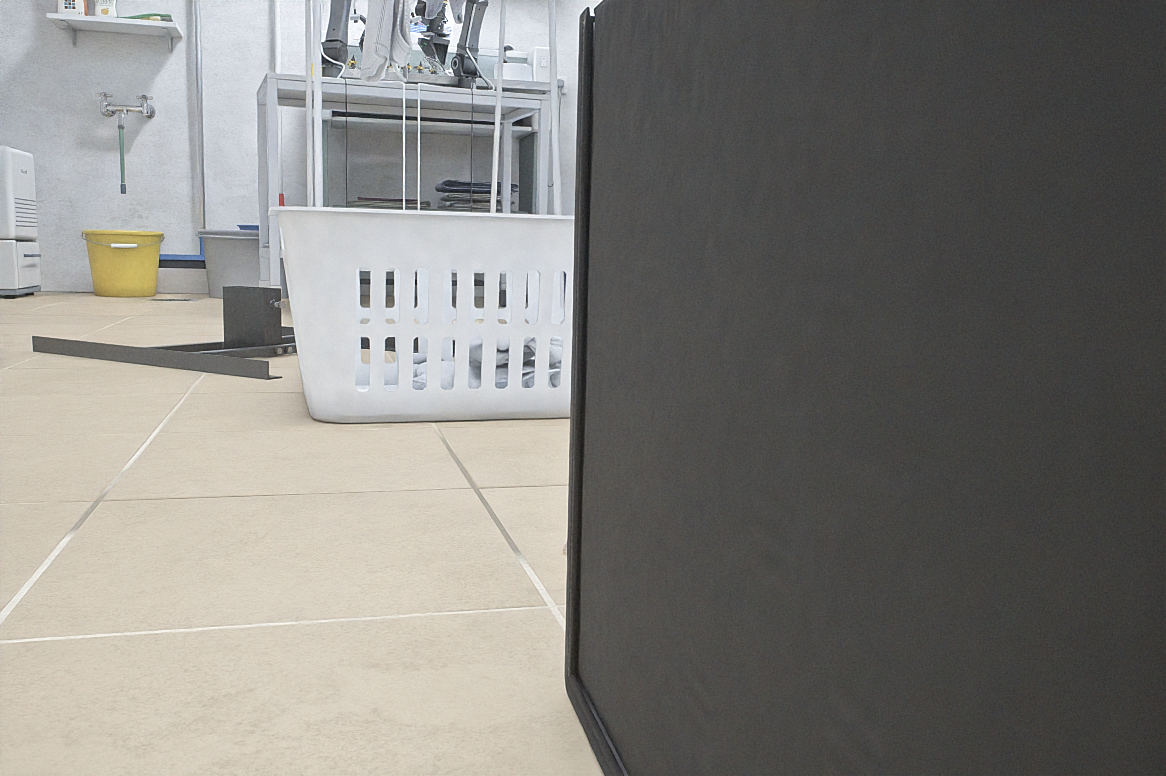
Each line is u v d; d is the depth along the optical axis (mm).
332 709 508
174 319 2943
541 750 472
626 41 417
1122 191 146
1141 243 143
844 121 230
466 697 526
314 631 610
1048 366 162
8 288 3677
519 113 3672
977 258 181
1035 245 165
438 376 1325
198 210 4303
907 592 204
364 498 931
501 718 503
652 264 382
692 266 336
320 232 1235
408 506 906
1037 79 165
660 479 373
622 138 425
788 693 262
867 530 220
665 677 369
